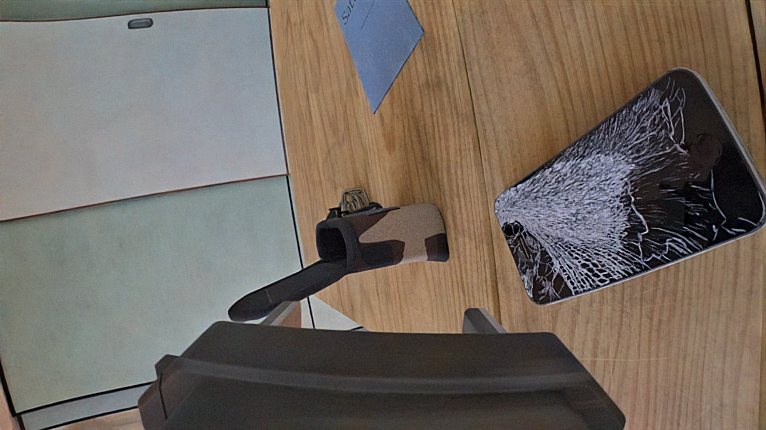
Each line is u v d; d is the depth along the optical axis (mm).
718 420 119
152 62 1709
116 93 1624
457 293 282
